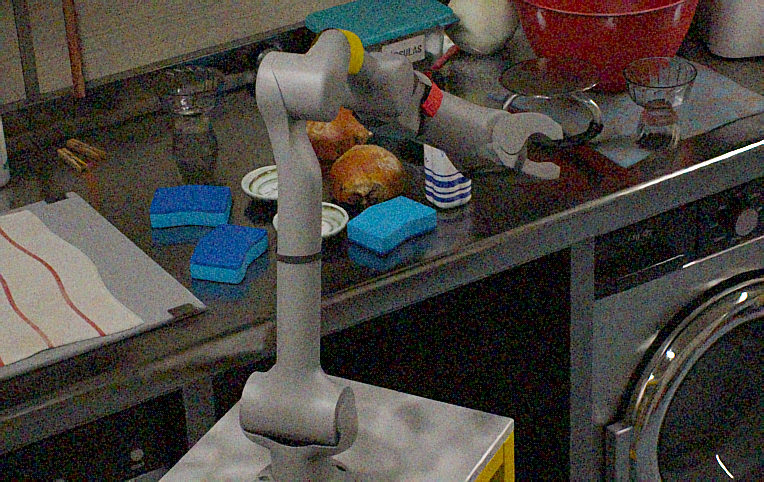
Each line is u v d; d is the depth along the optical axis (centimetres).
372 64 207.1
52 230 252.5
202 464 215.1
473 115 225.3
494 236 247.5
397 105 212.4
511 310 276.6
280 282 199.3
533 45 281.9
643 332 280.5
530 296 271.0
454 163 232.3
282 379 202.1
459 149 226.0
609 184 258.4
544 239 251.6
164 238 250.9
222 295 237.5
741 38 290.0
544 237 251.4
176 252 247.5
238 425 221.5
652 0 292.5
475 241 246.4
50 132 278.4
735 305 282.9
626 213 257.9
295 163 194.3
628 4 294.6
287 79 191.0
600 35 271.7
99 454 235.3
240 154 271.4
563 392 271.2
